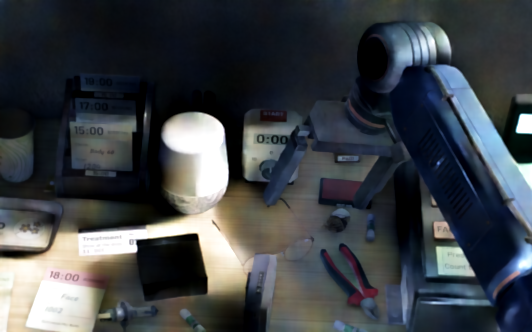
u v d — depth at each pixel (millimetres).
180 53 2055
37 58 2069
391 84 1409
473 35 2018
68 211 1984
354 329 1812
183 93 2116
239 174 2069
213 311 1841
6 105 2142
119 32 2028
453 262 1782
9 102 2138
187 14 2000
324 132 1487
